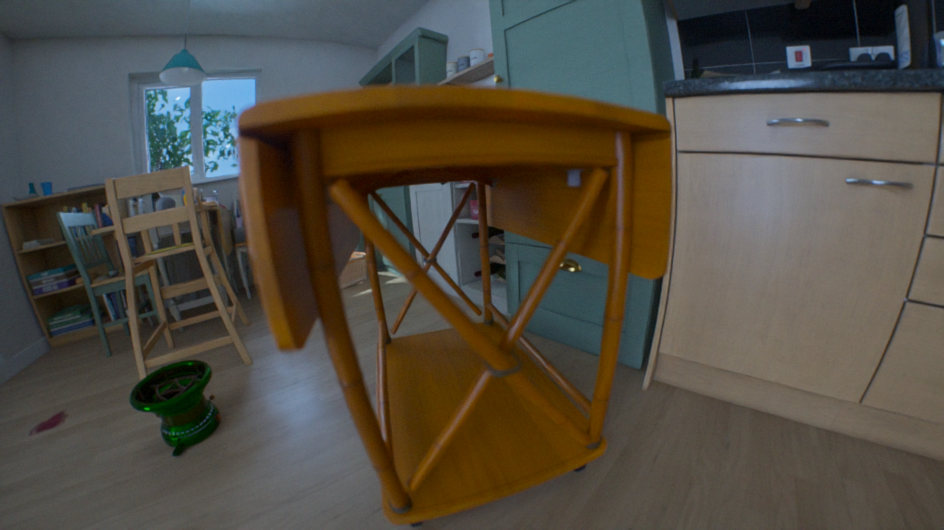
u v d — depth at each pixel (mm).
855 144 281
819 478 305
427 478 455
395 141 267
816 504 263
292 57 2027
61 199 849
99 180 1093
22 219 648
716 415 600
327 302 273
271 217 216
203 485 416
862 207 295
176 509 331
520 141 308
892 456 244
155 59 1191
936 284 192
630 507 425
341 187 247
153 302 1036
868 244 295
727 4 620
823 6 409
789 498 303
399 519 365
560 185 578
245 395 790
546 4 771
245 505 404
